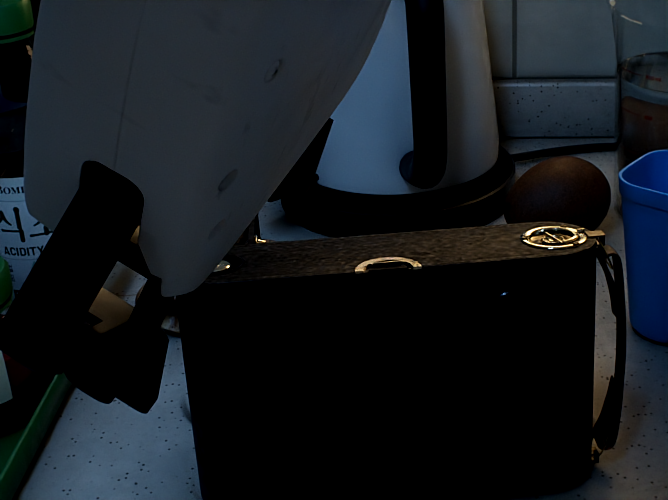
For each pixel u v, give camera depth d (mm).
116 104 210
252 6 188
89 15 198
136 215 235
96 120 216
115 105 210
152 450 582
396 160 770
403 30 739
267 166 242
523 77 937
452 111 768
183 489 551
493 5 913
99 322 260
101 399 303
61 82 214
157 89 203
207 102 203
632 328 663
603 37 913
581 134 942
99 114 214
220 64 196
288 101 224
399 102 755
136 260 262
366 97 758
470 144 785
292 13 196
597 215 743
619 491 529
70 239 229
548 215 735
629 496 525
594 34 913
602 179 748
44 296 228
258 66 200
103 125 216
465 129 778
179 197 223
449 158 777
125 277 763
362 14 238
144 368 292
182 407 617
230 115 206
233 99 203
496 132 818
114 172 229
